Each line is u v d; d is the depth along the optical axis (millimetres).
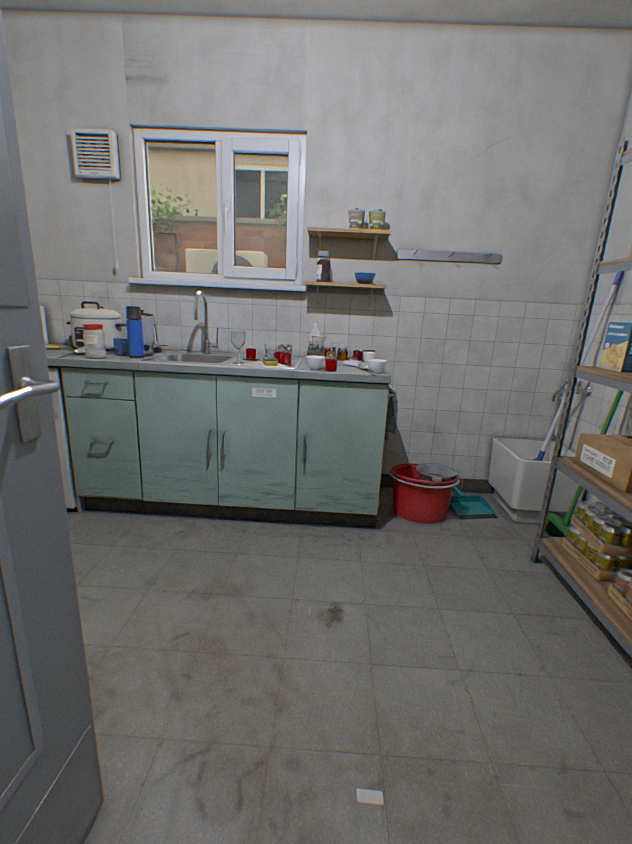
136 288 2556
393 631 1567
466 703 1291
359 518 2309
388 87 2232
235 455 2170
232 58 2224
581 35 2139
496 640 1548
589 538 1779
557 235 2394
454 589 1824
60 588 781
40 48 2245
